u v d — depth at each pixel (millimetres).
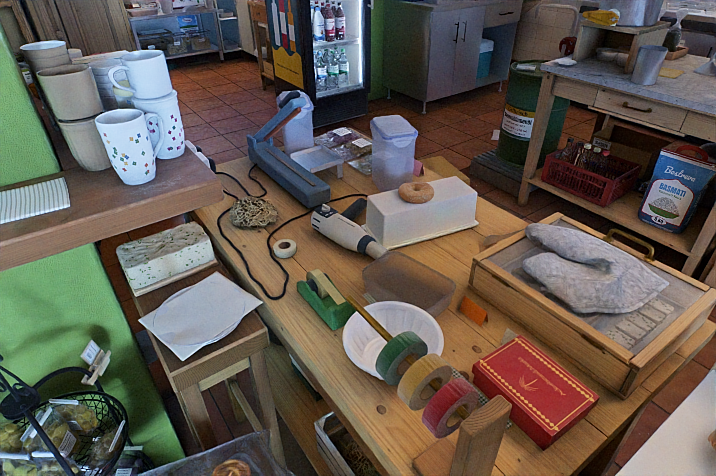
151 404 1299
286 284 1018
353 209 1217
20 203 778
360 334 850
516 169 2989
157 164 901
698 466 365
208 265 1114
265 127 1366
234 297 1002
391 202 1114
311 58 3460
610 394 782
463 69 4151
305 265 1080
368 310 861
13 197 794
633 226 2291
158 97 847
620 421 740
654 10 2104
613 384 774
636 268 911
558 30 4863
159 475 1459
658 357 767
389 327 878
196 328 932
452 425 598
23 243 704
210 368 913
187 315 965
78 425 956
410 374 604
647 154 2539
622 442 1131
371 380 810
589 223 2674
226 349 916
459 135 3760
